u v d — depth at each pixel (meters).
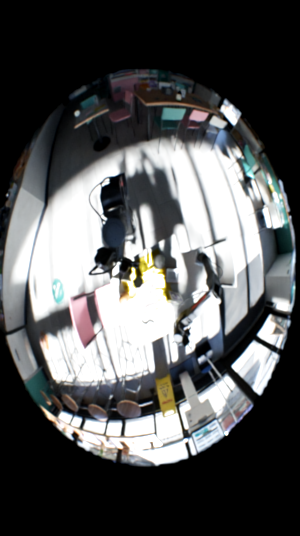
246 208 1.627
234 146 1.697
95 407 0.877
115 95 1.453
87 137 1.669
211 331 1.552
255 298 1.569
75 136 1.678
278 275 1.108
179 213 1.608
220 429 0.350
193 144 1.663
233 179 1.647
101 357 1.534
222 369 1.285
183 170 1.635
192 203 1.615
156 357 1.540
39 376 1.223
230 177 1.647
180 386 1.483
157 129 1.671
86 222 1.600
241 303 1.567
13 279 1.057
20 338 1.126
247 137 1.195
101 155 1.644
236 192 1.636
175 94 0.934
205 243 1.595
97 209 1.607
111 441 0.593
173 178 1.628
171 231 1.598
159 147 1.651
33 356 1.348
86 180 1.625
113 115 1.206
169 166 1.636
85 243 1.590
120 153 1.644
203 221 1.607
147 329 0.826
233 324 1.555
